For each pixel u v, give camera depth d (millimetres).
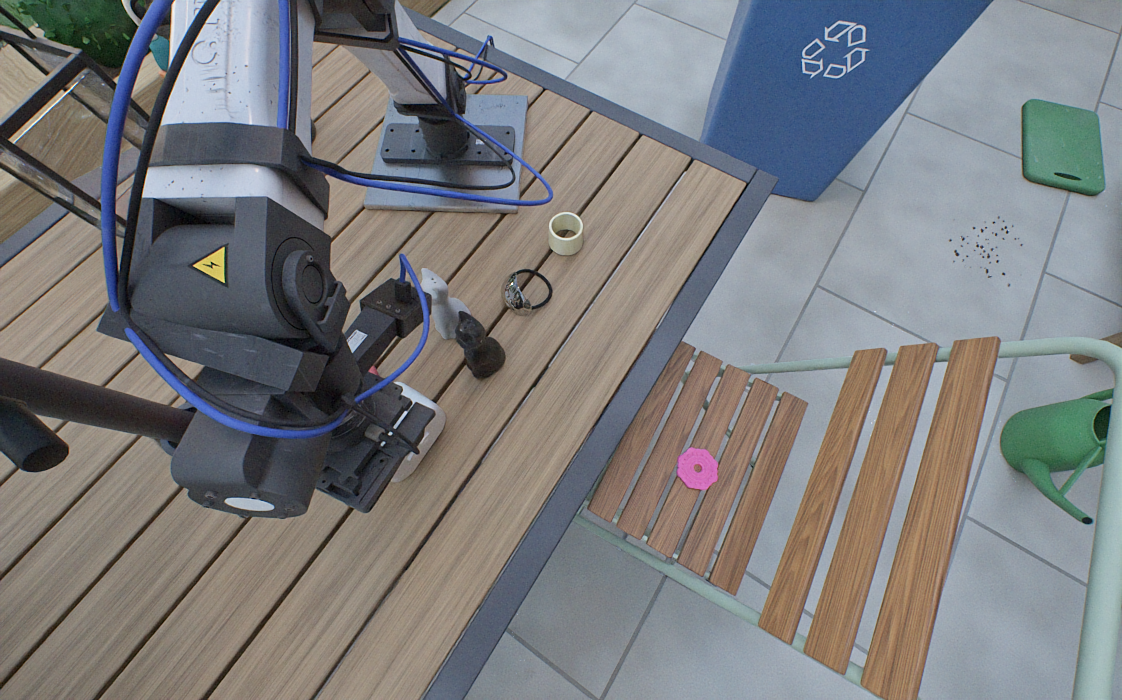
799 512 592
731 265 1458
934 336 1360
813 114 1239
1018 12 1871
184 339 215
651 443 1258
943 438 505
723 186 656
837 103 1192
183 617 468
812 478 606
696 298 591
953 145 1623
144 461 526
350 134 702
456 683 444
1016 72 1748
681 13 1898
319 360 245
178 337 214
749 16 1059
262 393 229
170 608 473
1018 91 1712
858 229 1501
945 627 1090
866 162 1601
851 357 686
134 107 531
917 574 450
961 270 1440
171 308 208
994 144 1622
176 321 213
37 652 458
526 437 530
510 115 697
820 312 1394
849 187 1563
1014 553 1146
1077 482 1205
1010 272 1435
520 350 569
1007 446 1219
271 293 208
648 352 565
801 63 1124
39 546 494
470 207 636
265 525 499
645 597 1122
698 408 828
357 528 497
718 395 836
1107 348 444
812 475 609
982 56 1782
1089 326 1365
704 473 778
